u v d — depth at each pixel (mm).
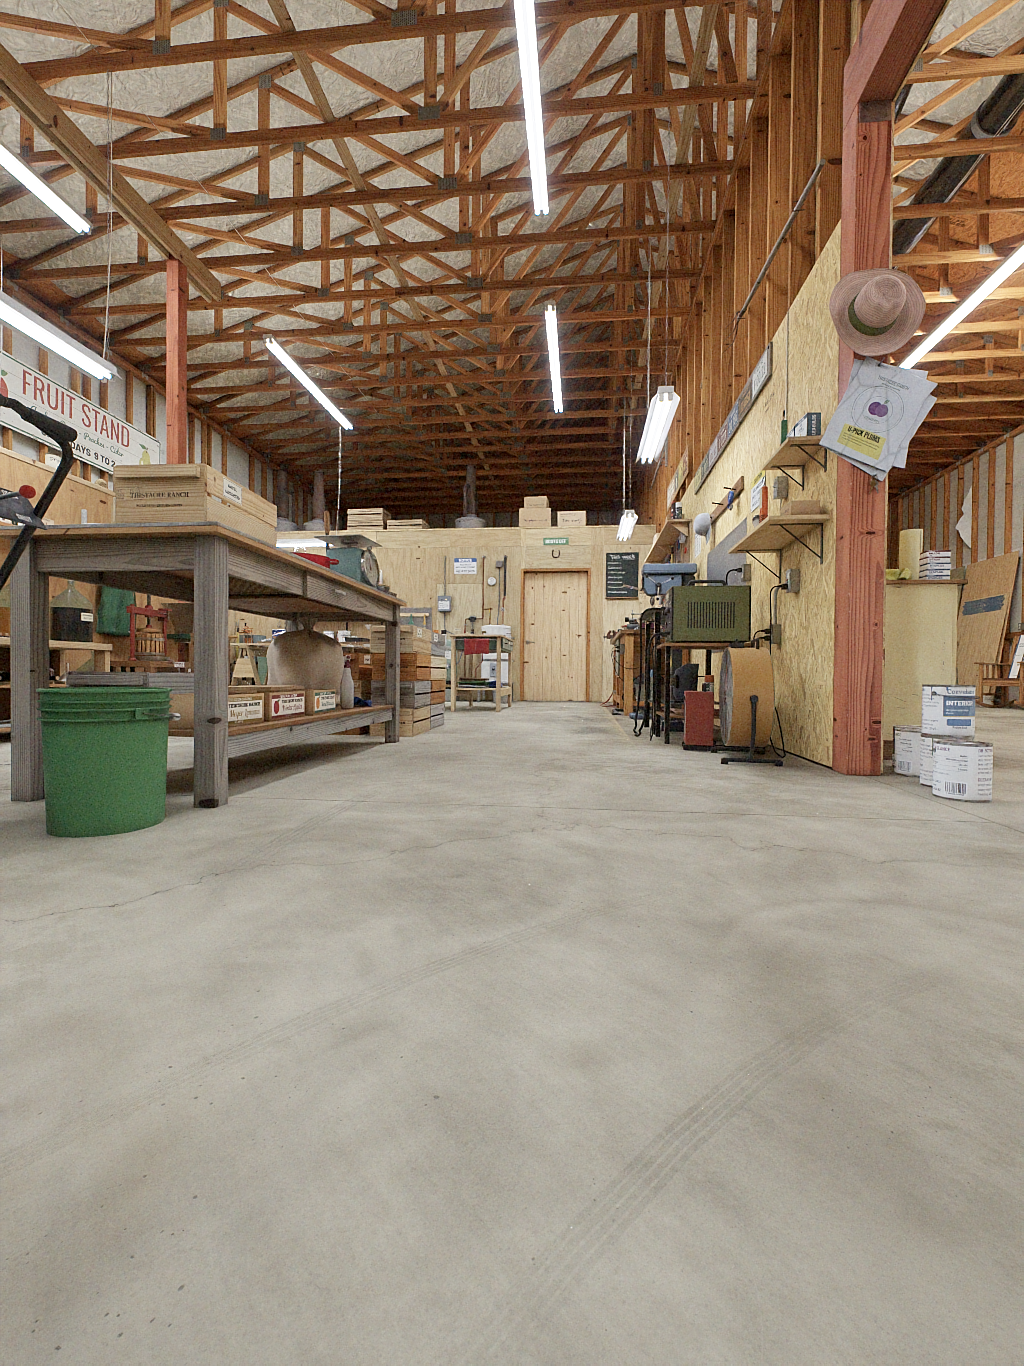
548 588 9364
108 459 7186
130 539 1833
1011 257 5432
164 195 5731
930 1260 419
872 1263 416
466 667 9430
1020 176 5780
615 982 795
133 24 4412
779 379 3408
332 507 13697
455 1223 444
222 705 1823
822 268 2806
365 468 11845
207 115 5167
